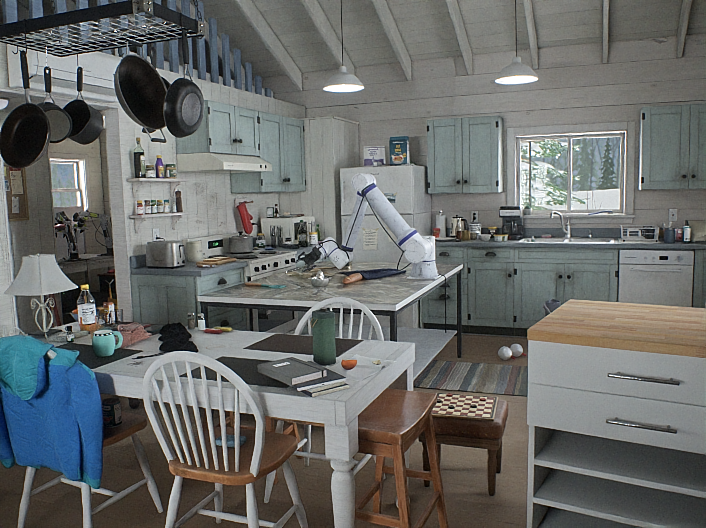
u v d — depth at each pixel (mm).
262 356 2537
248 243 5287
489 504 2733
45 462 2419
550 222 6067
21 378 2297
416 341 4840
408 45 6183
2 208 3394
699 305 5123
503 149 6168
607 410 2007
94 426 2250
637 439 1964
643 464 2106
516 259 5663
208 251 5140
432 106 6386
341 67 4734
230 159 4840
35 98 3661
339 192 6266
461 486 2913
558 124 5940
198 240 4789
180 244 4355
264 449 2326
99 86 3867
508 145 6127
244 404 2113
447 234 6471
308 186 6253
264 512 2720
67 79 3569
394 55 6369
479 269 5813
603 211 5867
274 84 7048
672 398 1894
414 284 4055
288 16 6022
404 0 5584
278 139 5720
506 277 5718
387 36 6099
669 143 5314
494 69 6107
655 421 1928
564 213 6090
